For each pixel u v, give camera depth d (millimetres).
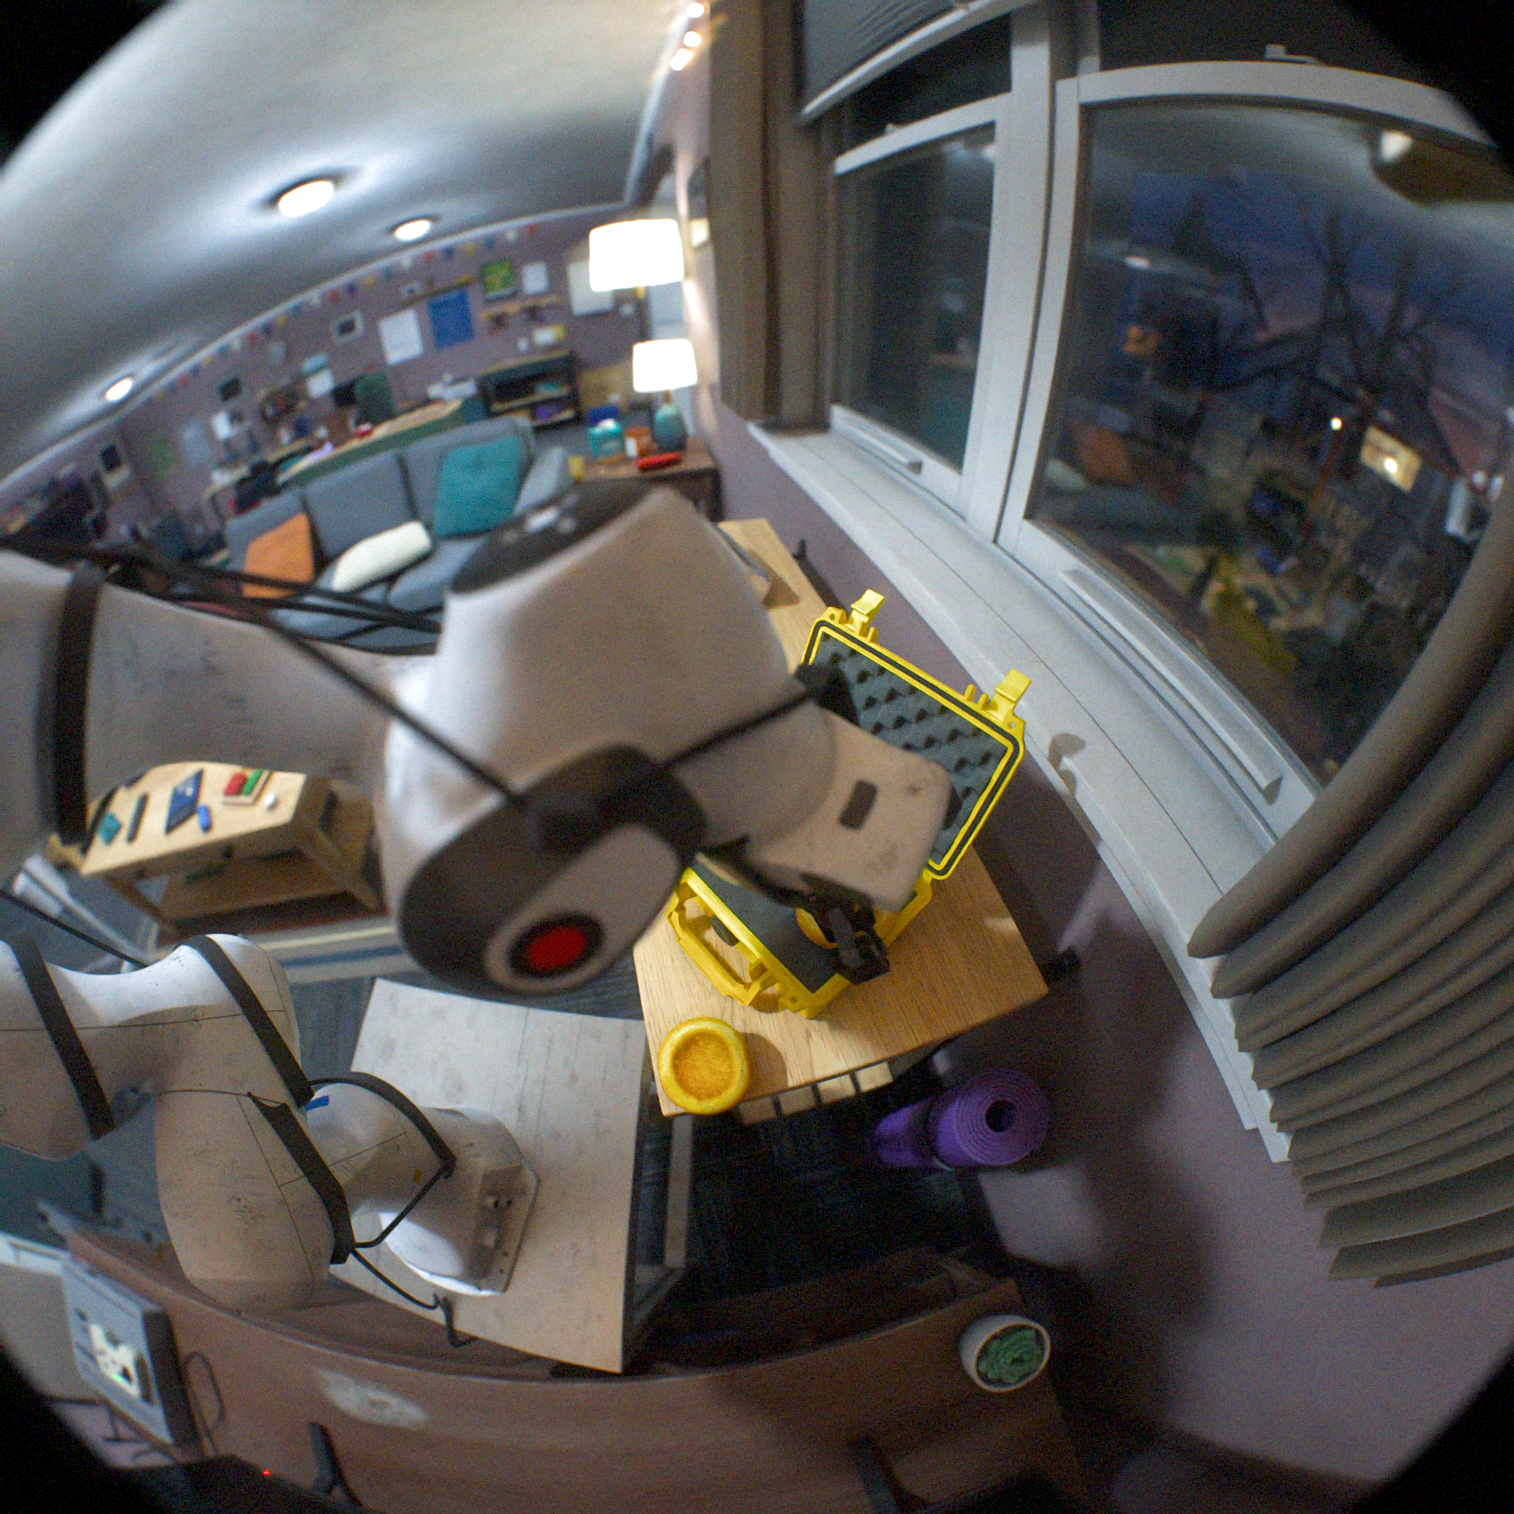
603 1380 289
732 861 202
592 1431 236
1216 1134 273
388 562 1618
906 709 402
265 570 1611
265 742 161
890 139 425
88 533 2373
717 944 459
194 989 180
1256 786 319
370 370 3572
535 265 3627
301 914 1214
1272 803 304
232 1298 83
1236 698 336
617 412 4742
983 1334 281
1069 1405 340
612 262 1409
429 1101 469
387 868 139
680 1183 751
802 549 1101
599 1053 526
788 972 375
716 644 151
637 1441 232
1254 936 198
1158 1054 357
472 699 130
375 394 2691
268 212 962
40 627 51
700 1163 879
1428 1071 72
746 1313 578
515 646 125
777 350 854
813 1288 608
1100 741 395
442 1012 545
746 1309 584
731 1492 187
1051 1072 533
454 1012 547
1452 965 74
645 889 160
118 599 86
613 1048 531
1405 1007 94
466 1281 327
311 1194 169
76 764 68
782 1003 361
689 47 679
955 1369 284
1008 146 282
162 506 3486
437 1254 300
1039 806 518
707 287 1343
